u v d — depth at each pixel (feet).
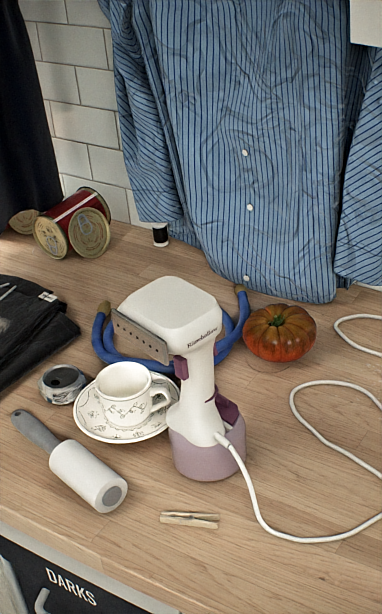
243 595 3.283
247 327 4.322
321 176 4.173
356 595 3.227
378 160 3.978
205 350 3.462
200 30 4.258
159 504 3.699
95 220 5.312
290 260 4.570
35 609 4.537
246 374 4.325
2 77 4.826
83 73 5.094
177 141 4.564
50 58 5.171
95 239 5.307
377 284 4.364
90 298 4.961
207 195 4.704
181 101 4.445
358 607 3.181
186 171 4.635
